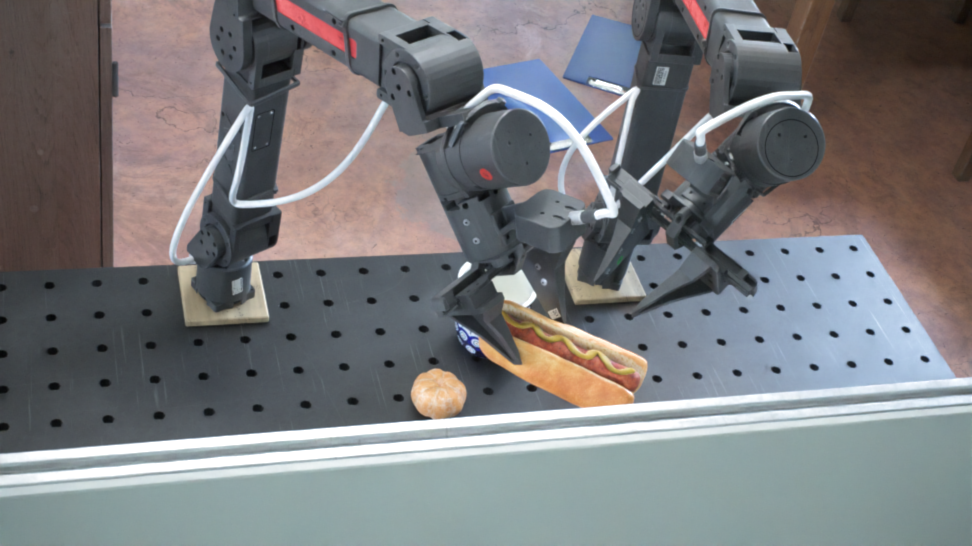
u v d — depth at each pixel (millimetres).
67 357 1518
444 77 1157
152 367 1528
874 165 3335
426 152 1178
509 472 698
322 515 684
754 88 1258
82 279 1609
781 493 772
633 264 1793
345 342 1605
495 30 3496
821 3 2870
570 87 3363
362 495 682
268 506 669
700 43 1361
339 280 1679
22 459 637
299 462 663
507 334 1215
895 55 3737
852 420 746
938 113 3557
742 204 1259
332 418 1518
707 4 1349
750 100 1267
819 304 1798
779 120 1197
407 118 1171
